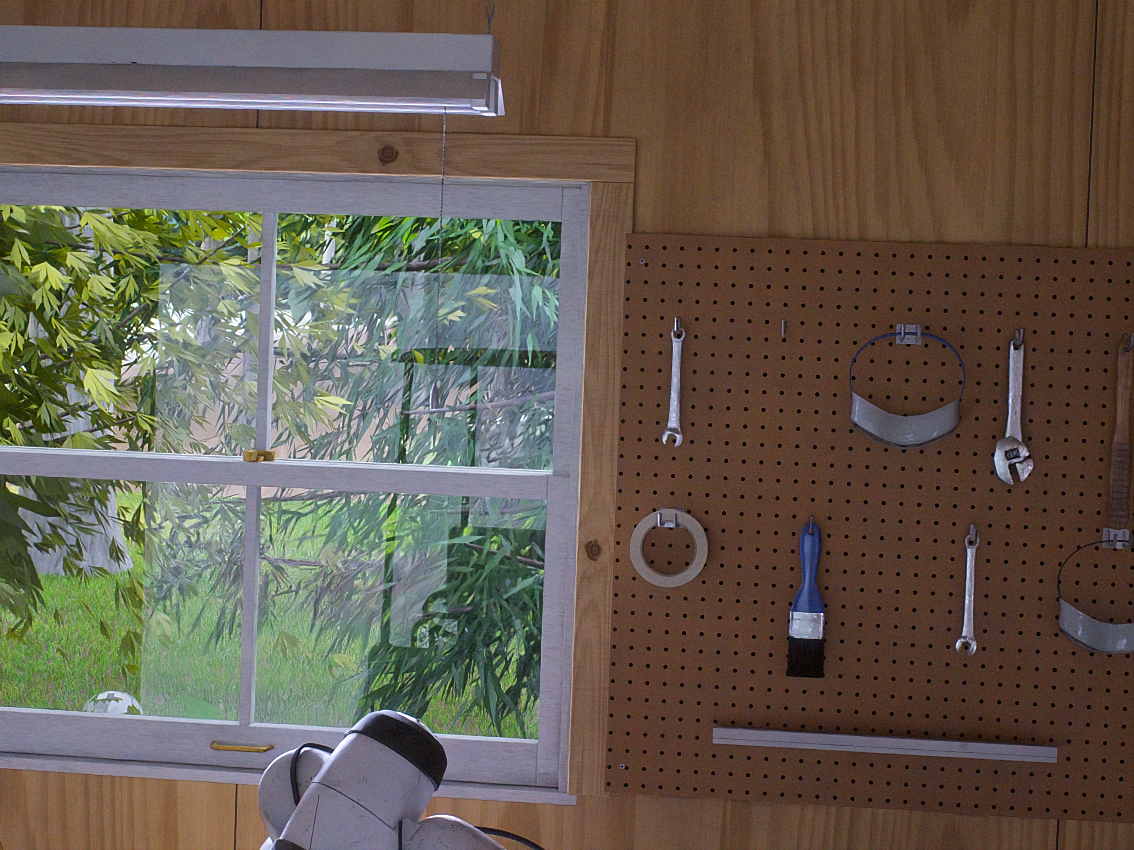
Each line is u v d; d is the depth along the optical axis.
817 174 3.155
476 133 3.196
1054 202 3.116
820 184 3.155
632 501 3.181
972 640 3.106
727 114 3.167
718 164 3.171
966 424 3.120
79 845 3.325
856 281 3.130
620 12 3.179
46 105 3.287
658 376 3.169
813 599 3.131
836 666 3.155
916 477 3.131
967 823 3.165
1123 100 3.100
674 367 3.148
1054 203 3.117
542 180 3.202
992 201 3.127
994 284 3.107
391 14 3.219
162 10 3.260
